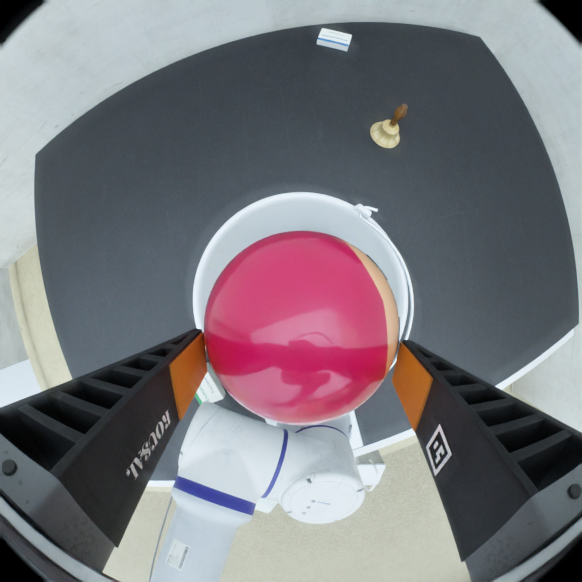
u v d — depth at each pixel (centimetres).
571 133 55.9
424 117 62.6
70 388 5.7
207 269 40.2
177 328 67.9
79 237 65.8
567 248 65.2
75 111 63.8
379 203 65.0
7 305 157.7
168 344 9.6
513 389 155.7
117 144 63.4
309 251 9.5
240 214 37.6
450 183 64.3
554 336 68.0
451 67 60.2
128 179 64.5
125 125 62.9
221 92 62.3
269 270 9.2
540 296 66.8
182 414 8.8
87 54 41.5
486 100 61.1
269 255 9.6
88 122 62.4
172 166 64.3
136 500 5.0
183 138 63.6
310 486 40.2
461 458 5.3
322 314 8.4
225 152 64.0
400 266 38.1
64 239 65.8
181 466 40.4
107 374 7.0
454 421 6.2
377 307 9.2
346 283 9.0
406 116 62.7
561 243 65.1
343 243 10.5
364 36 59.8
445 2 44.9
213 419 45.3
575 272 65.9
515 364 68.8
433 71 60.7
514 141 62.3
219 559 29.1
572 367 90.5
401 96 62.1
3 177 64.2
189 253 66.3
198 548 28.6
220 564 28.6
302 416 9.3
